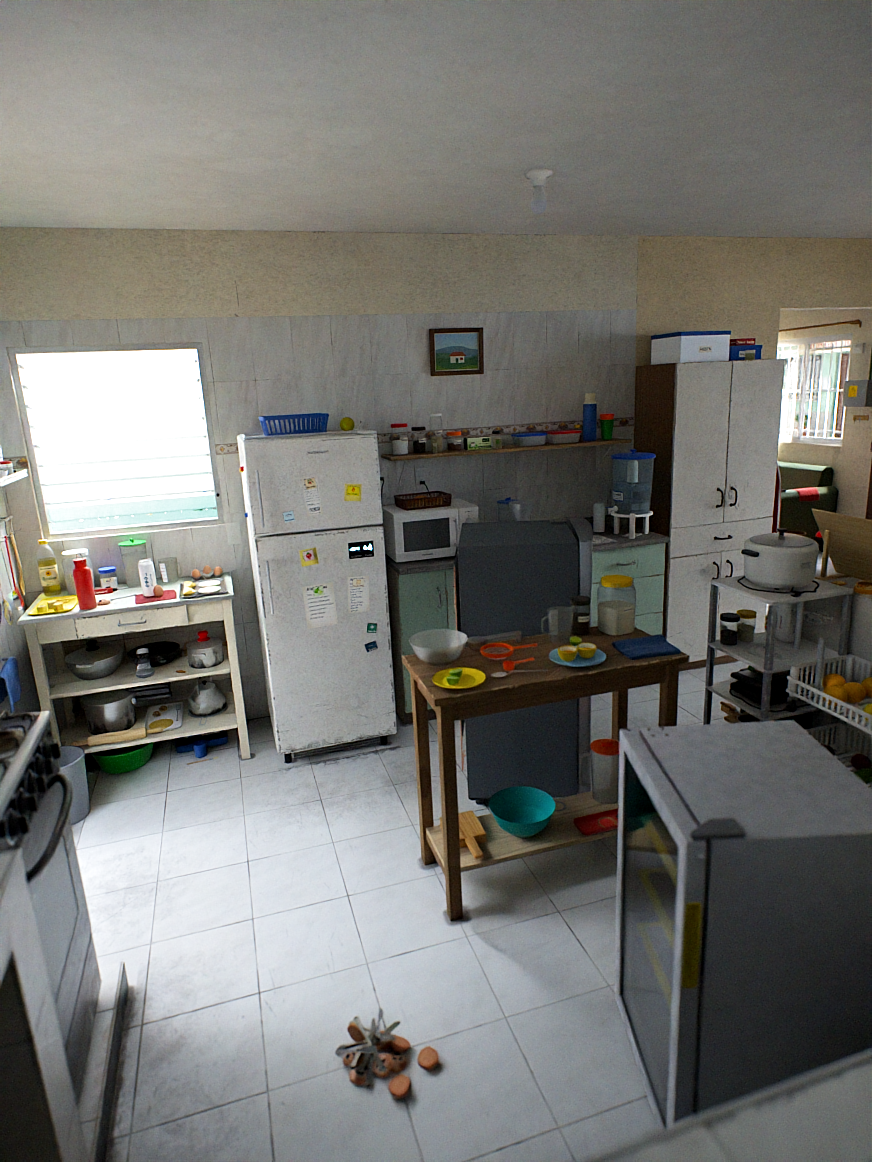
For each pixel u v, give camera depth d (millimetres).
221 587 3444
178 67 1725
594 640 2591
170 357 4625
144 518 4805
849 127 2392
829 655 2715
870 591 2641
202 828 2992
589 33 1656
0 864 1322
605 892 2502
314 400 3695
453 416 3931
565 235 3881
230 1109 1804
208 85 1831
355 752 3561
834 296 4470
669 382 3891
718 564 4193
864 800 1492
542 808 2654
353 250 3582
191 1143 1727
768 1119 804
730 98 2088
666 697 2453
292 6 1480
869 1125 793
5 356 3253
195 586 3487
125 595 3399
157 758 3599
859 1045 1520
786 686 2724
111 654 3379
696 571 4158
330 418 3739
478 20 1573
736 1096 1549
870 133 2464
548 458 4156
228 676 3899
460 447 3849
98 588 3554
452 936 2335
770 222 3836
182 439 4760
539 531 2955
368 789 3223
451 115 2110
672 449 3940
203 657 3426
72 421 4546
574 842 2538
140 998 2154
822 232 4189
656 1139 788
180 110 1979
